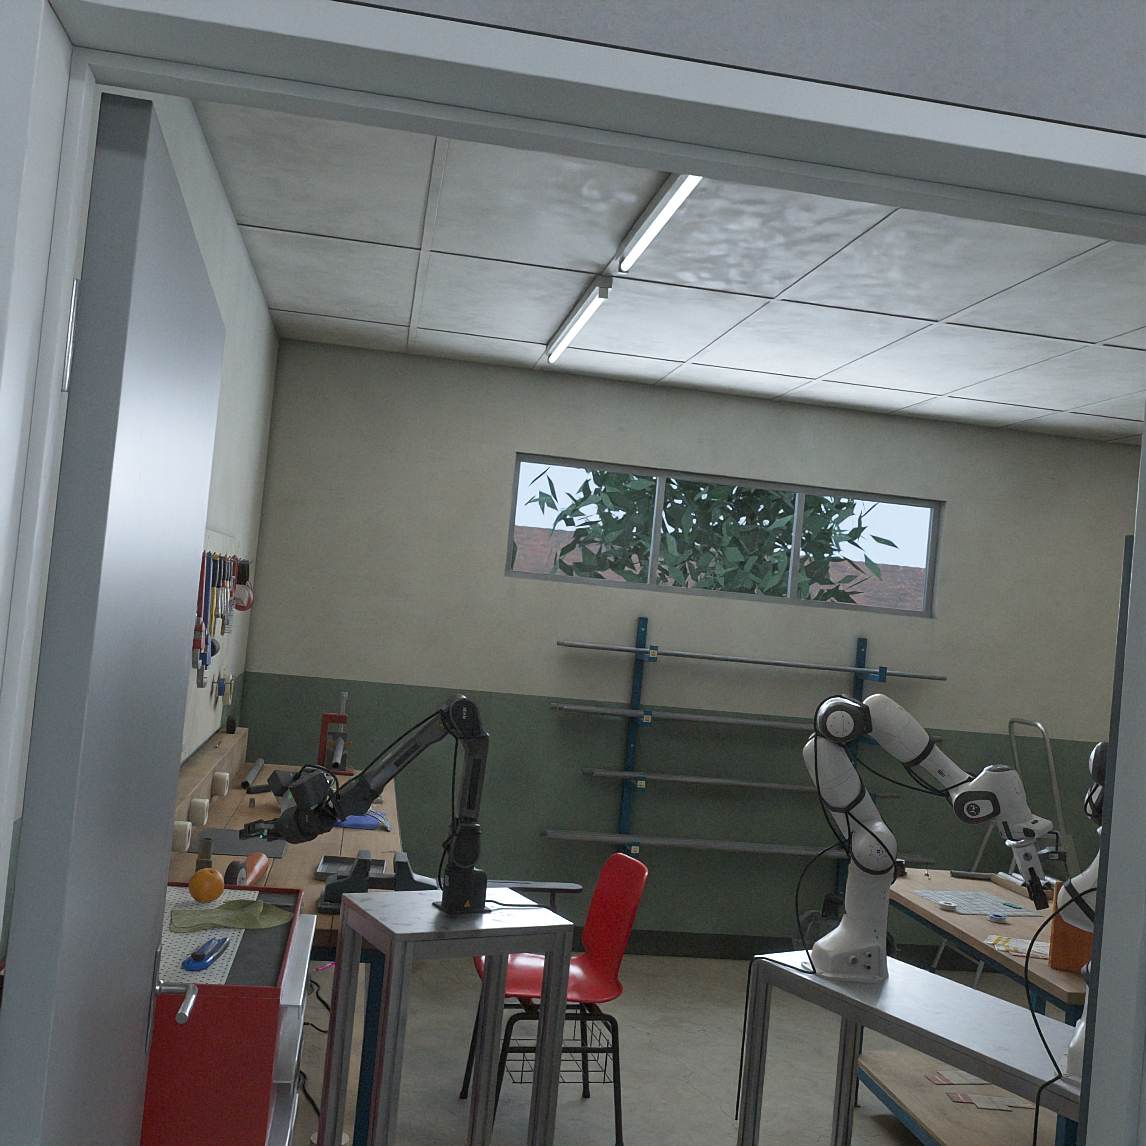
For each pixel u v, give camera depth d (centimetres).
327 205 363.6
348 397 574.8
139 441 111.7
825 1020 519.2
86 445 98.3
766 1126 403.6
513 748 584.1
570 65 89.4
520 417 587.6
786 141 96.7
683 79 90.8
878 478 616.1
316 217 376.6
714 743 599.9
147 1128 197.7
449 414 582.2
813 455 610.8
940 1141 361.9
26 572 90.1
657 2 90.6
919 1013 286.3
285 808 252.0
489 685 582.9
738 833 601.0
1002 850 623.0
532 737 585.7
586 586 591.2
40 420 90.5
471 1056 403.6
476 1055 273.1
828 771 315.1
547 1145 248.6
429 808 577.2
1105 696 633.7
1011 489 627.5
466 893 251.7
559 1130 385.4
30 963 96.9
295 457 570.4
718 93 91.2
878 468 616.2
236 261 399.7
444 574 580.4
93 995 118.9
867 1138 401.7
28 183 84.3
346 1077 254.6
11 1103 96.5
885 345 472.0
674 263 389.3
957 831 619.3
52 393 91.0
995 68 94.8
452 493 581.7
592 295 421.7
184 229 128.1
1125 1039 104.5
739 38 91.5
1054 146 95.4
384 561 576.0
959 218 323.2
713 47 91.2
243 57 90.7
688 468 600.4
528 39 89.0
